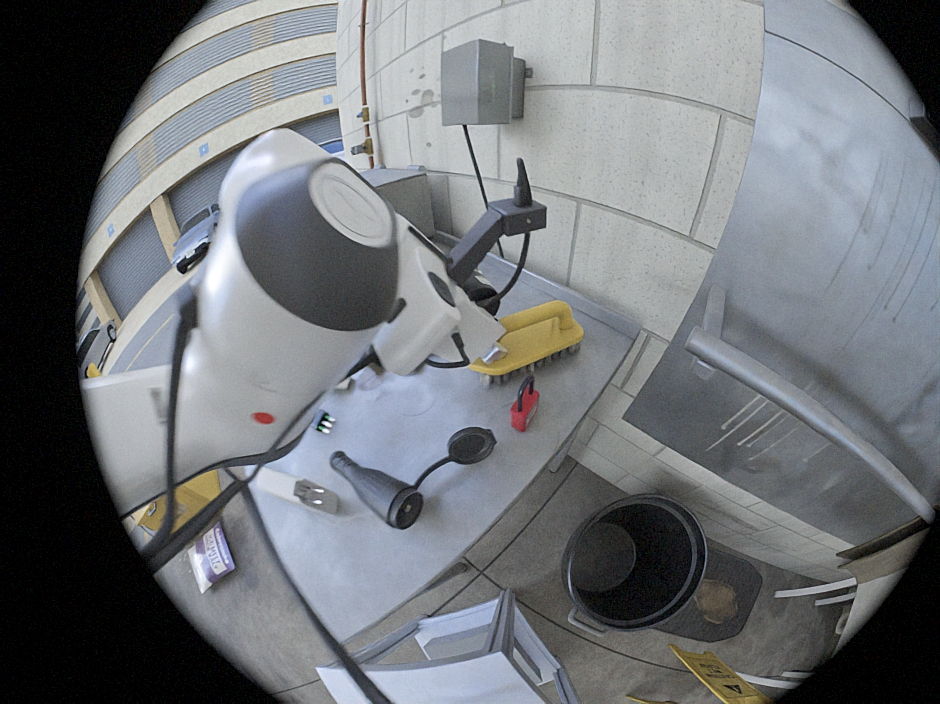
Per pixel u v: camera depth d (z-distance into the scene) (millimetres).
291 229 53
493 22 268
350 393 314
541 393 339
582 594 526
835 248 164
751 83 140
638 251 403
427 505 221
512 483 249
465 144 506
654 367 504
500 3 230
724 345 199
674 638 351
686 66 182
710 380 416
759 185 215
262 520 54
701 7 99
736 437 420
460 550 189
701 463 530
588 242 460
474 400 327
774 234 231
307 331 62
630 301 466
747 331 324
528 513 850
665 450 608
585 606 363
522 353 337
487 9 249
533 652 341
